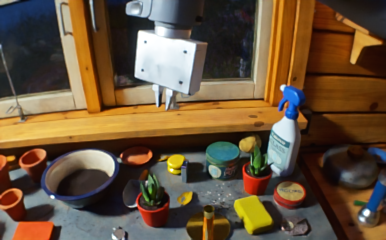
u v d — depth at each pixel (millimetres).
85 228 670
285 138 739
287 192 719
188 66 461
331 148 945
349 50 805
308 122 918
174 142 919
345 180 854
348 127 982
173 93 511
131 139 899
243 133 920
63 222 684
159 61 487
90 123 842
